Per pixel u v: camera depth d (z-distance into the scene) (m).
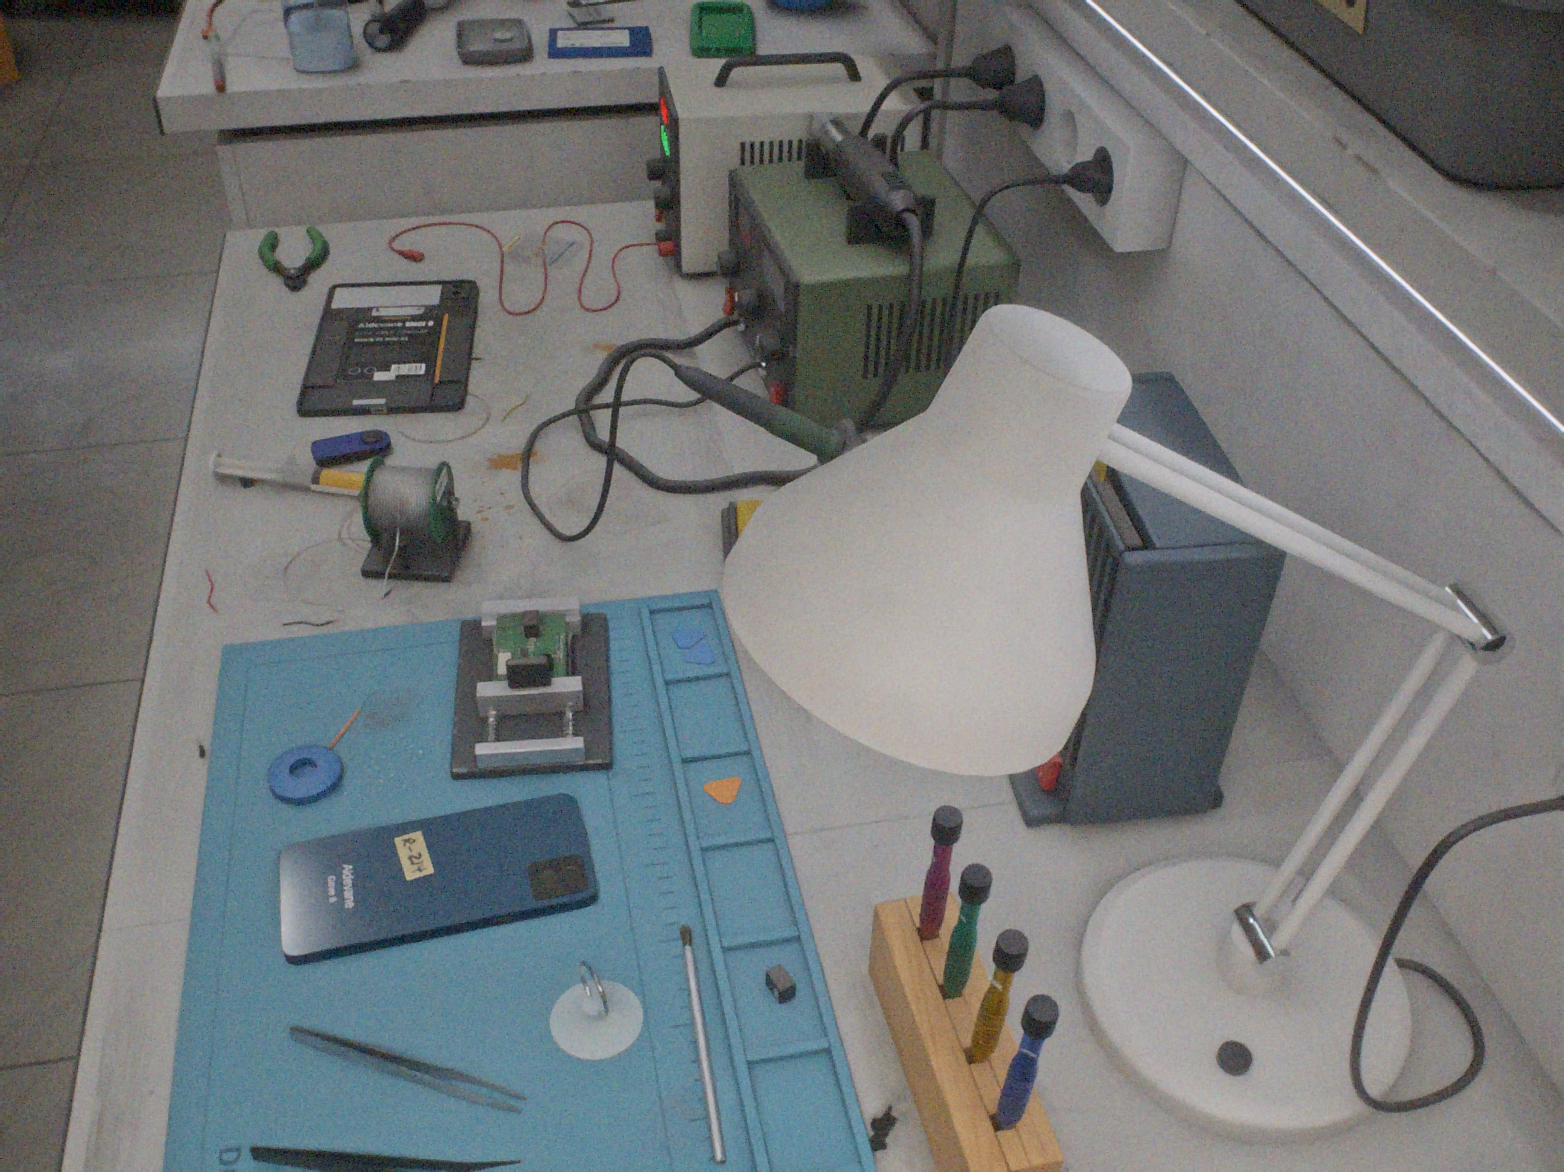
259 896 0.759
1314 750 0.862
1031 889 0.778
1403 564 0.768
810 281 1.015
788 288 1.025
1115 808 0.791
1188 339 0.980
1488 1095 0.687
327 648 0.907
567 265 1.308
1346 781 0.646
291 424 1.103
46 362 2.641
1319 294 0.818
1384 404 0.769
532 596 0.955
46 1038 1.574
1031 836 0.807
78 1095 0.671
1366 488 0.794
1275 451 0.885
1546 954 0.687
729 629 0.934
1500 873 0.715
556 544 0.998
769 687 0.894
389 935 0.733
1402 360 0.722
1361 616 0.813
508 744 0.820
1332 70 0.428
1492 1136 0.671
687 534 1.009
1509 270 0.341
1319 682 0.864
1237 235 0.900
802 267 1.027
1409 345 0.715
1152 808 0.796
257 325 1.216
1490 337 0.346
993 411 0.450
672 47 1.458
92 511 2.300
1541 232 0.358
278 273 1.287
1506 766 0.702
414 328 1.204
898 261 1.037
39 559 2.205
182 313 2.786
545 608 0.902
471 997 0.715
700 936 0.747
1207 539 0.696
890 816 0.816
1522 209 0.368
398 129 1.421
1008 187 0.978
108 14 4.081
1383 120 0.411
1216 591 0.700
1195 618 0.709
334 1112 0.666
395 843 0.778
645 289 1.277
